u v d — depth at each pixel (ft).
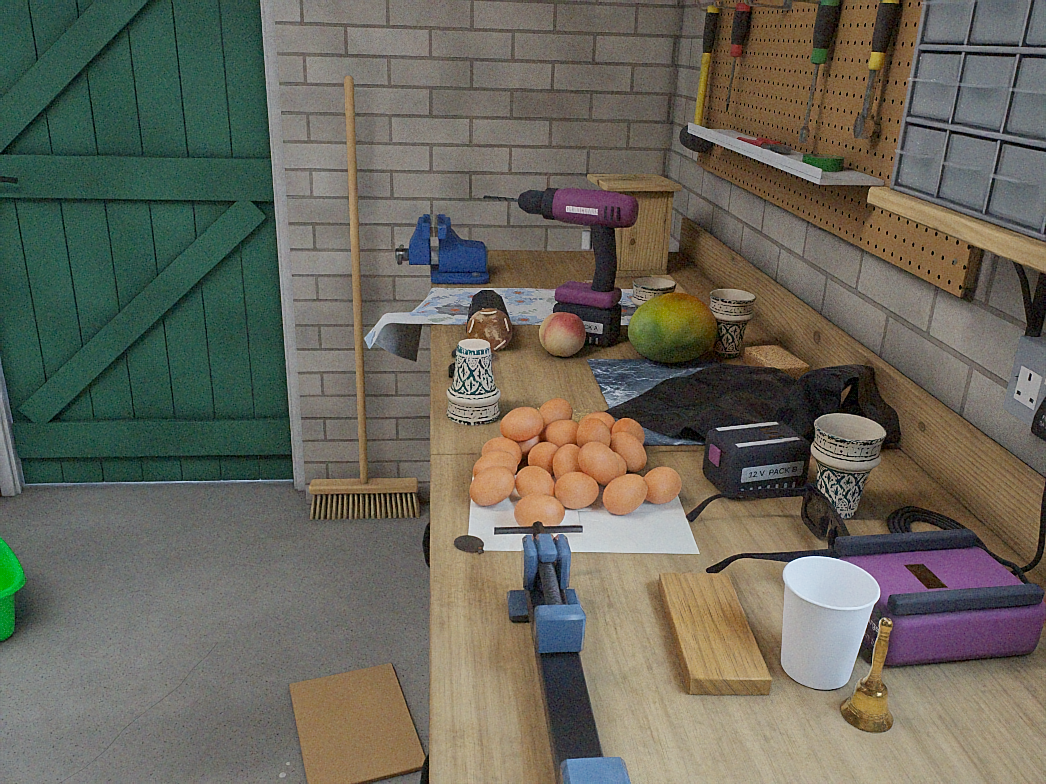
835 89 4.784
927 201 3.065
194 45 8.119
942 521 3.432
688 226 7.422
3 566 7.311
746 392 4.611
